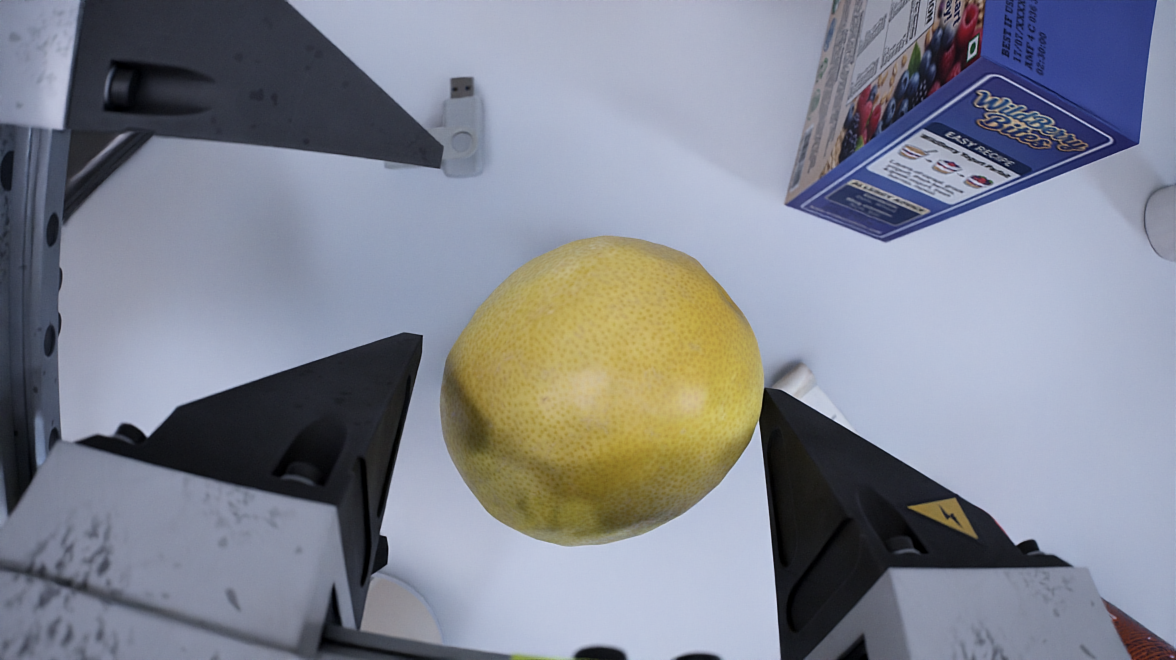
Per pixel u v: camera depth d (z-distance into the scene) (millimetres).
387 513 349
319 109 106
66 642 57
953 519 105
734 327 128
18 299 94
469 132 345
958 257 358
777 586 124
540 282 129
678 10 361
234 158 355
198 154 354
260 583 71
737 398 126
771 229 357
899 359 355
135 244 352
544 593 349
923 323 356
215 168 354
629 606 349
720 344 123
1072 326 358
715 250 356
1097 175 362
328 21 358
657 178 357
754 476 352
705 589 350
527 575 349
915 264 357
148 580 67
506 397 125
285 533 76
